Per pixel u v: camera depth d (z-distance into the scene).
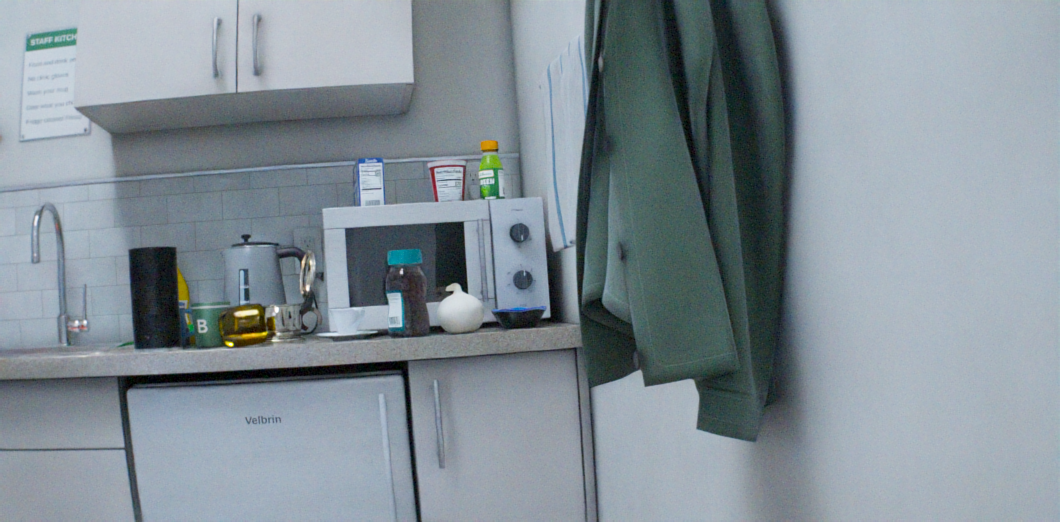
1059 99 0.472
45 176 2.039
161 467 1.530
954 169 0.593
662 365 0.814
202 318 1.632
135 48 1.792
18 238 2.009
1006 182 0.534
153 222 2.090
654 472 1.339
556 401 1.690
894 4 0.645
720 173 0.842
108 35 1.779
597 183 0.914
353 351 1.580
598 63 0.847
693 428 1.165
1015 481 0.529
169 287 1.565
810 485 0.839
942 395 0.620
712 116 0.850
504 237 1.837
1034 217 0.508
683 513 1.215
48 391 1.492
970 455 0.583
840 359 0.778
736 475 1.026
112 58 1.780
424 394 1.641
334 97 1.985
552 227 1.518
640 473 1.412
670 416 1.256
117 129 2.037
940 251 0.618
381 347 1.591
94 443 1.506
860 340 0.741
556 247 1.519
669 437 1.264
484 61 2.288
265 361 1.547
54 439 1.488
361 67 1.894
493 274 1.852
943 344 0.618
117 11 1.785
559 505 1.681
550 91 1.481
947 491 0.610
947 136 0.597
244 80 1.841
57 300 2.026
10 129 2.020
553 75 1.469
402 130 2.237
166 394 1.540
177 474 1.536
